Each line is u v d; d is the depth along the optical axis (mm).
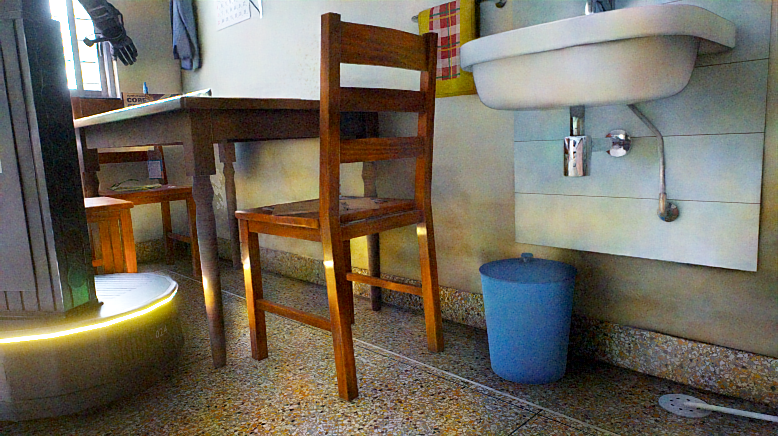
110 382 1214
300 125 1616
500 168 1557
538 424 1112
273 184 2477
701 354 1217
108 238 2155
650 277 1288
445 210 1733
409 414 1177
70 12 2673
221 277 2506
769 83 1066
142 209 2940
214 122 1419
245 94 2549
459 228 1700
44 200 1153
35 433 1171
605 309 1382
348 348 1246
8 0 1111
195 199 1402
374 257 1869
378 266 1882
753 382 1149
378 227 1337
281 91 2324
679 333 1257
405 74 1779
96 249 2183
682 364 1250
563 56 972
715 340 1202
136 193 2312
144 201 2354
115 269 2288
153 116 1571
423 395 1261
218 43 2672
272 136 1549
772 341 1123
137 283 1481
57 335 1150
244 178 2667
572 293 1290
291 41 2220
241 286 2327
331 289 1231
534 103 1057
